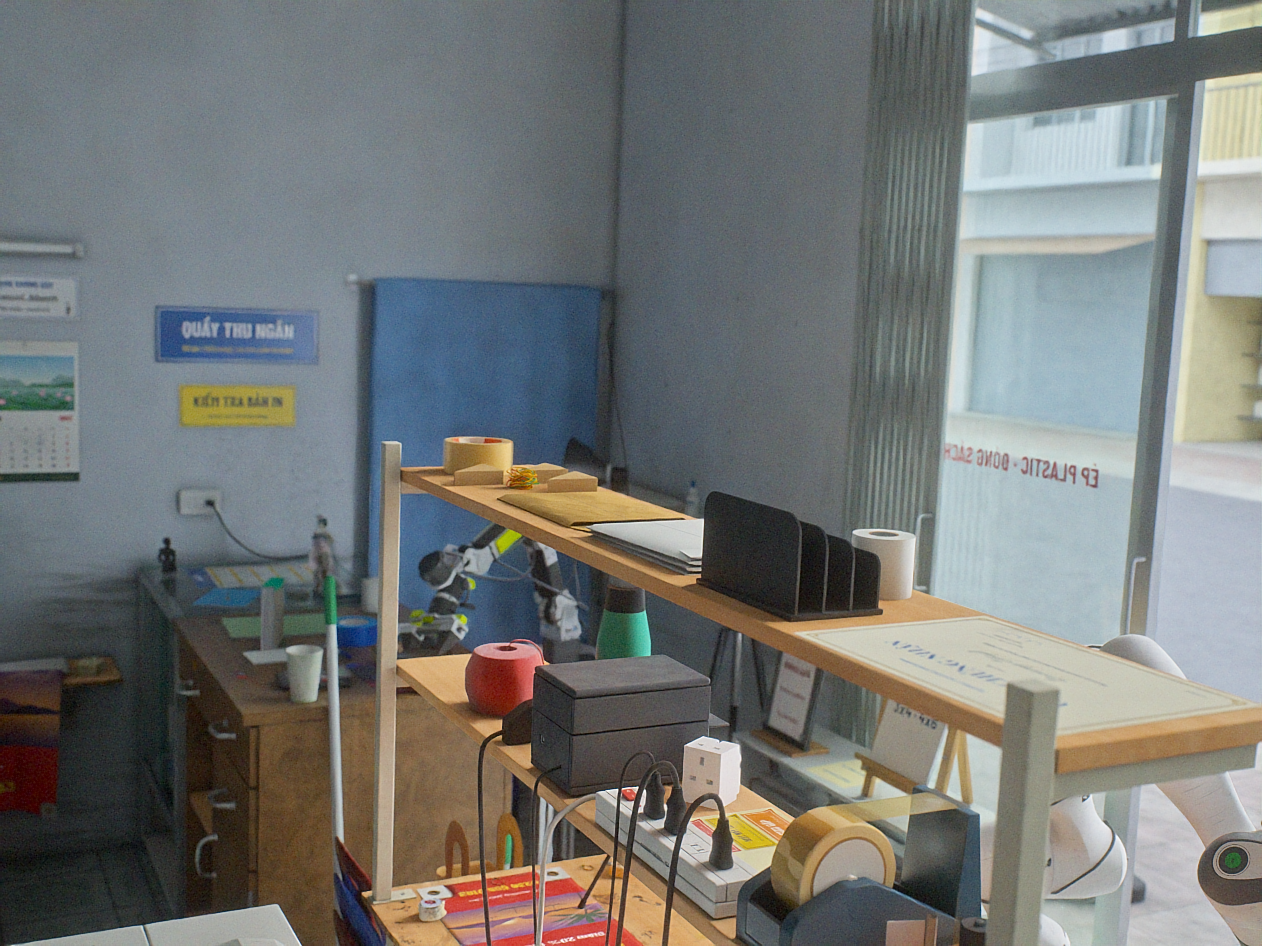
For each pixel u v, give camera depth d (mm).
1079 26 5616
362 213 4571
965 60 3314
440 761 3182
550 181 4845
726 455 4333
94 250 4227
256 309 4456
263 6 4349
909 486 3533
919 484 3497
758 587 1289
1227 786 1717
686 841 1421
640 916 2199
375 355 4560
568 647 3641
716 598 1319
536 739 1708
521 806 4988
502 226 4790
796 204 3964
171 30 4240
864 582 1290
